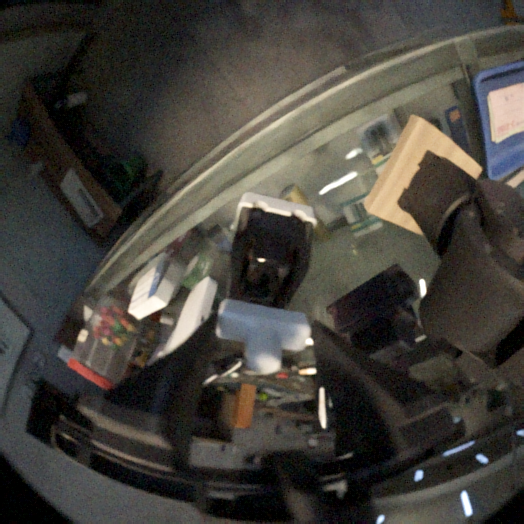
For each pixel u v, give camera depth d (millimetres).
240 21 682
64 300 692
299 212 186
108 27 592
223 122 989
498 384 1231
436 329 84
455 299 72
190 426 62
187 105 933
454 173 114
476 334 62
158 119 971
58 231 778
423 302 103
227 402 1125
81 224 869
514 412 2341
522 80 80
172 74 830
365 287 247
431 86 132
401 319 212
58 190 744
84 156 981
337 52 754
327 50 753
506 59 84
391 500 1301
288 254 158
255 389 960
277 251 158
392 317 203
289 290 177
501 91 97
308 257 161
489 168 132
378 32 659
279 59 797
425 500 911
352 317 236
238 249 152
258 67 823
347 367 82
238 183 204
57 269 713
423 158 141
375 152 404
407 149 141
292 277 165
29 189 636
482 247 58
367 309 226
